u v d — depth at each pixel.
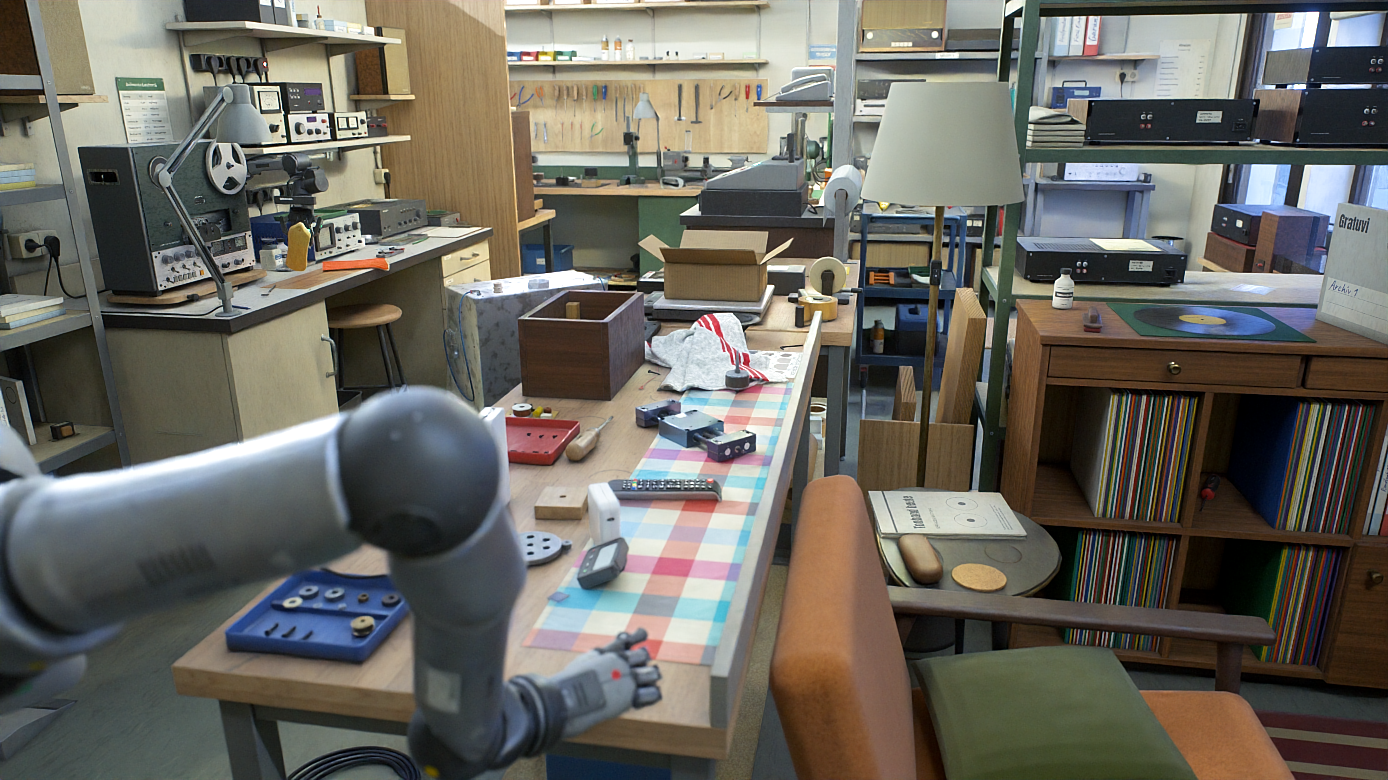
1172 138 2.469
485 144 4.575
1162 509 2.201
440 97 4.545
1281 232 3.934
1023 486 2.252
